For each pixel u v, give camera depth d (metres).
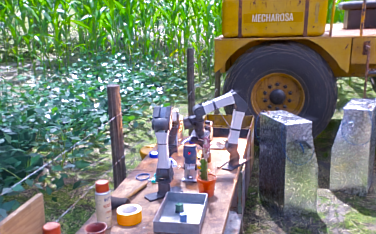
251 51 5.165
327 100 5.025
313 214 3.802
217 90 6.675
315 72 4.974
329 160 5.066
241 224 3.226
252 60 5.094
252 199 4.092
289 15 4.879
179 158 2.744
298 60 4.980
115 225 1.933
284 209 3.716
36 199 1.525
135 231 1.877
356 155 4.082
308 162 3.680
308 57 4.960
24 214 1.462
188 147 2.337
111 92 2.617
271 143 3.799
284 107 5.282
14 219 1.412
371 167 4.314
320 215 3.785
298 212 3.769
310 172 3.711
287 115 3.810
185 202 2.126
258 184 4.425
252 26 4.995
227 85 5.256
